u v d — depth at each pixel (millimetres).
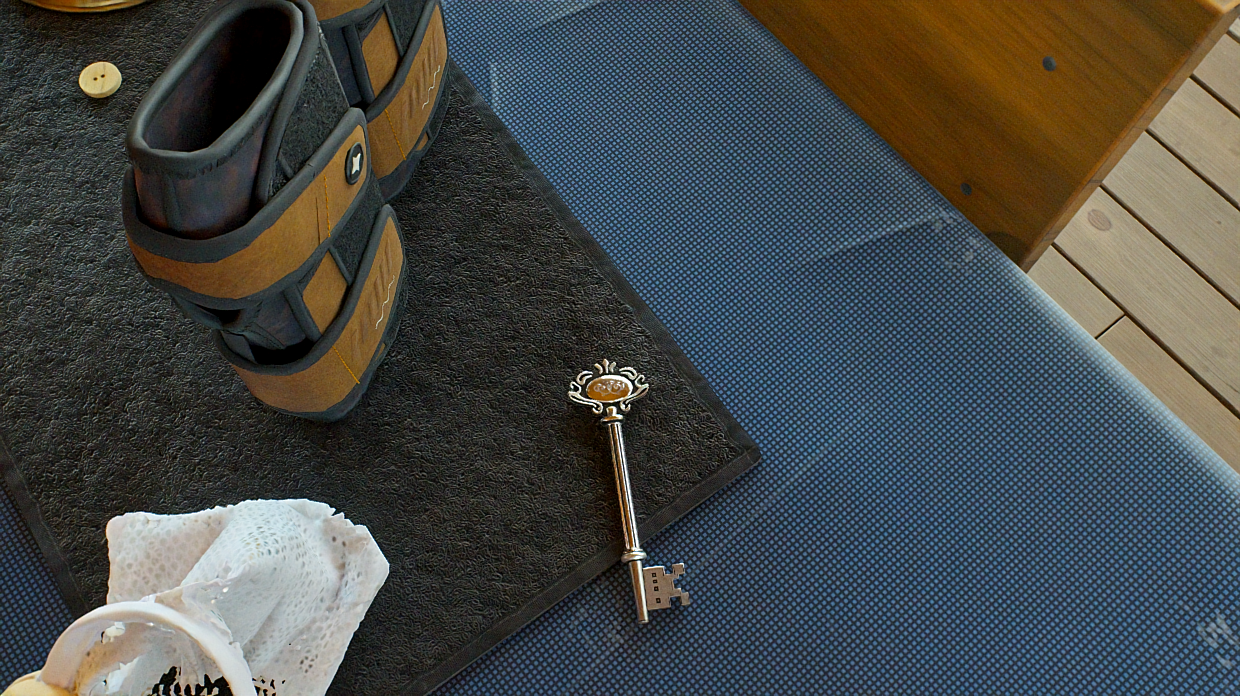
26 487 504
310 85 380
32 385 523
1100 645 480
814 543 497
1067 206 602
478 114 582
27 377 524
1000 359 530
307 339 449
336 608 473
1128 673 474
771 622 484
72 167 569
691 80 593
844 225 559
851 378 528
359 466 507
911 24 623
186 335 533
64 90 587
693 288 547
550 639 481
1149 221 1444
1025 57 575
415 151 550
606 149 578
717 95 589
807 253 554
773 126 581
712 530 500
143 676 456
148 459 509
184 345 531
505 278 544
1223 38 1556
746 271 550
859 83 676
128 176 361
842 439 516
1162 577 490
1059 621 484
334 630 465
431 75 529
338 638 462
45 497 502
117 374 525
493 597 484
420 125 531
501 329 534
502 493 502
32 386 523
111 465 508
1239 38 1558
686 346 535
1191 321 1388
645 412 517
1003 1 569
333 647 461
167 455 509
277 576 449
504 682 474
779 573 492
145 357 528
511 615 481
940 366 530
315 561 469
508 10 613
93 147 574
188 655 454
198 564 453
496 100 590
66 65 594
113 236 554
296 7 390
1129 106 543
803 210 563
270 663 465
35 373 525
